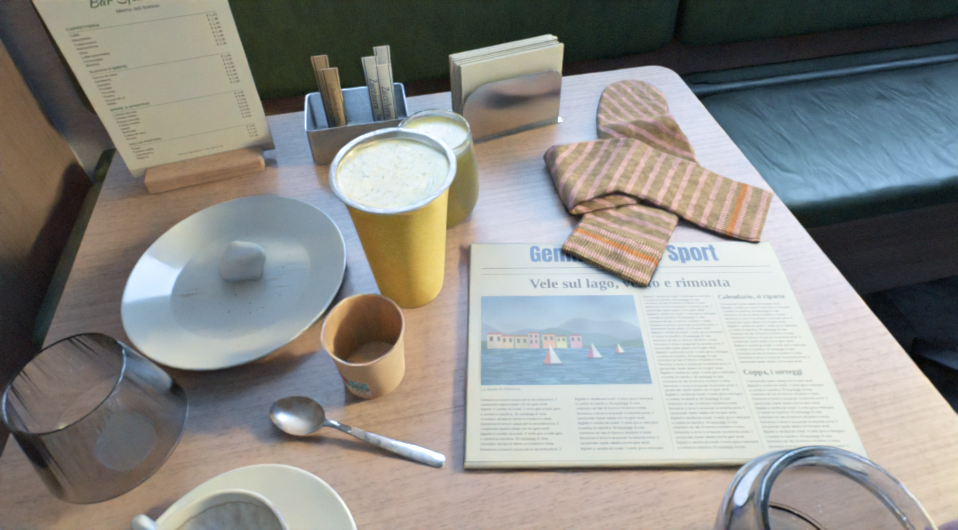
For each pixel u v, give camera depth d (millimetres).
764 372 466
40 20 972
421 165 450
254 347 470
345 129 626
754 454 419
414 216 423
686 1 1228
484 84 641
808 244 571
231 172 632
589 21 1185
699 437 428
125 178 636
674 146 661
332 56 1110
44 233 1057
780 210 604
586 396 451
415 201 422
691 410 443
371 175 442
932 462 421
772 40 1402
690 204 597
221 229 569
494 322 499
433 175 442
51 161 1111
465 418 439
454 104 671
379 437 428
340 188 431
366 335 481
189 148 623
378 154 459
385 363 423
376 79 631
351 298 450
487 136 682
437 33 1129
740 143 1145
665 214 587
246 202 585
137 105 574
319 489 390
